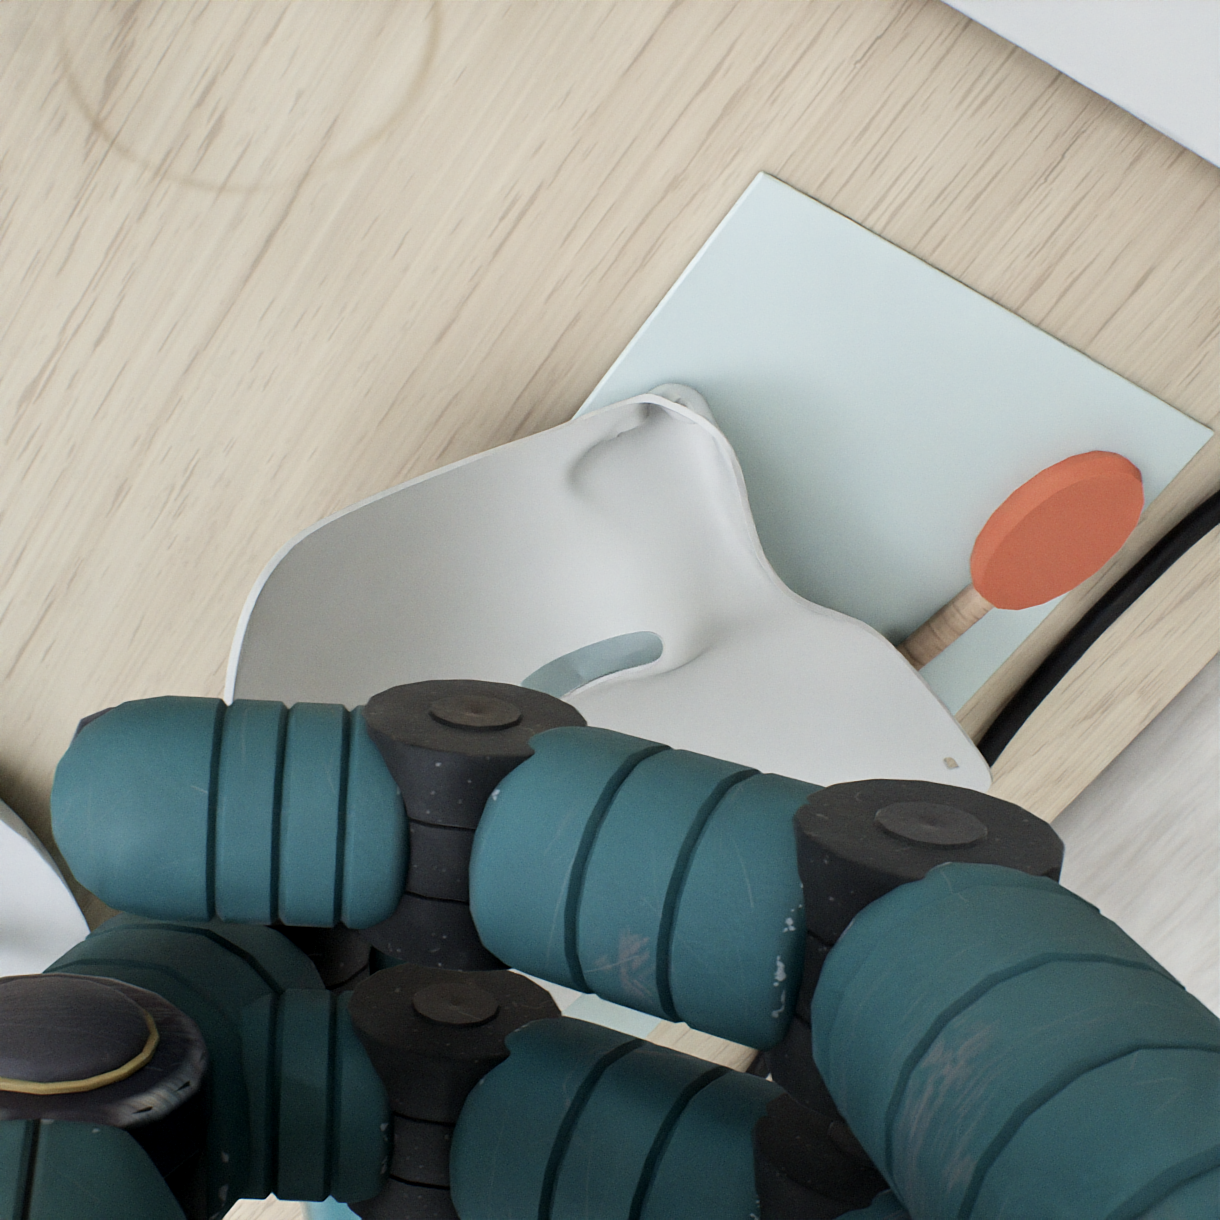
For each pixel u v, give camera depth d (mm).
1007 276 404
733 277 387
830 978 186
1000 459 436
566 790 209
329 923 220
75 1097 195
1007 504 443
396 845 214
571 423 384
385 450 396
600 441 390
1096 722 507
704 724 449
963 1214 156
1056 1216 144
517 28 342
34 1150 183
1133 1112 147
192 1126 204
